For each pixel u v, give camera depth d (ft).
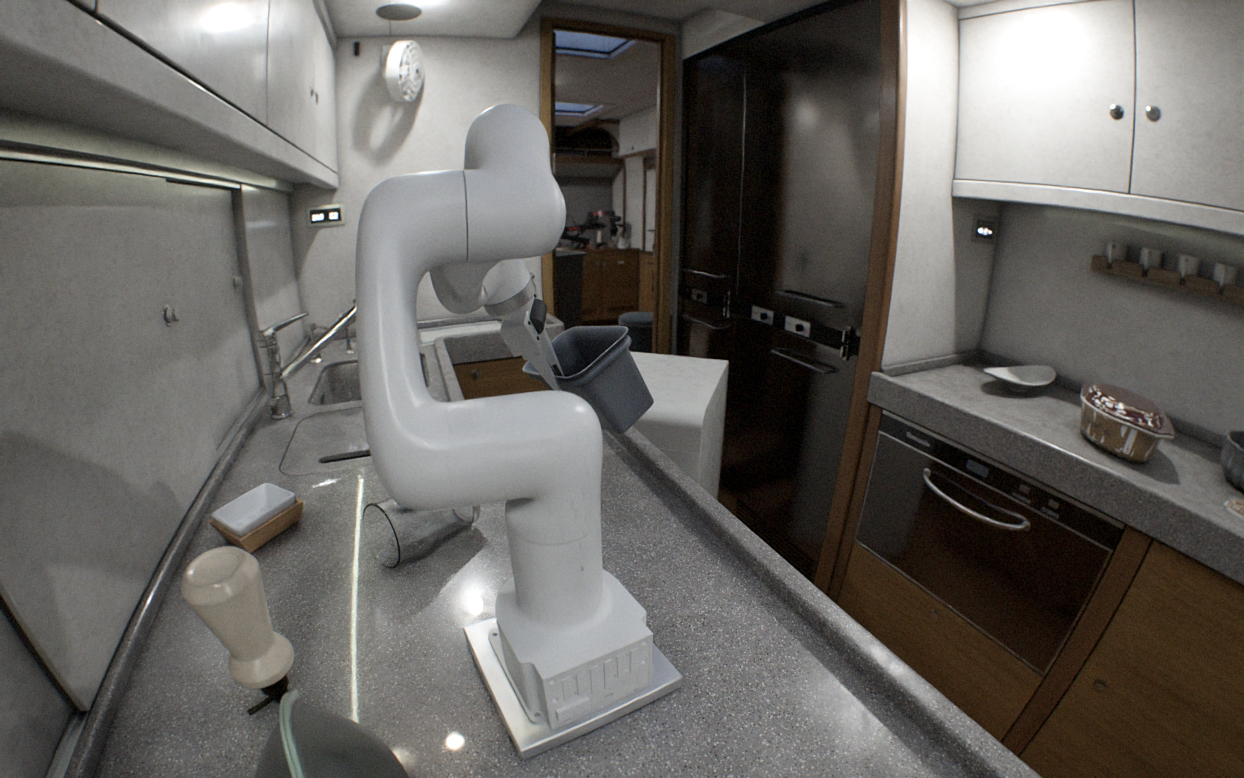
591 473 1.243
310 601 1.745
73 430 1.228
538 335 2.311
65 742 0.808
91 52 0.651
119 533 1.423
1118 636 2.508
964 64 3.808
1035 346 4.683
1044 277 4.460
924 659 4.199
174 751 0.994
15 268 0.931
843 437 5.028
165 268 2.080
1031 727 3.089
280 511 2.121
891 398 4.342
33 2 0.428
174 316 2.094
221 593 1.038
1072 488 2.850
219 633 1.068
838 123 4.373
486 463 1.113
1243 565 1.733
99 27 0.656
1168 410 3.399
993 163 3.841
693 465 4.224
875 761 1.189
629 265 16.616
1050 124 3.247
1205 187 2.238
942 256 4.523
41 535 0.963
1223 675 1.769
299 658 1.468
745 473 6.748
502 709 1.337
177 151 2.044
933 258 4.465
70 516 1.134
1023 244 4.613
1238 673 1.680
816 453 5.433
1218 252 2.770
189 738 1.054
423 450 1.066
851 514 5.027
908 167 3.959
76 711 0.912
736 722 1.368
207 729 1.106
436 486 1.082
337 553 2.053
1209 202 2.238
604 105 12.326
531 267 6.707
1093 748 2.549
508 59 5.638
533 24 5.593
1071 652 2.842
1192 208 2.360
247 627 1.113
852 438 4.863
